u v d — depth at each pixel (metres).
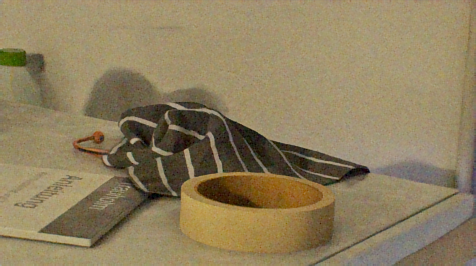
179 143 0.880
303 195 0.781
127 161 0.886
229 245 0.715
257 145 0.911
